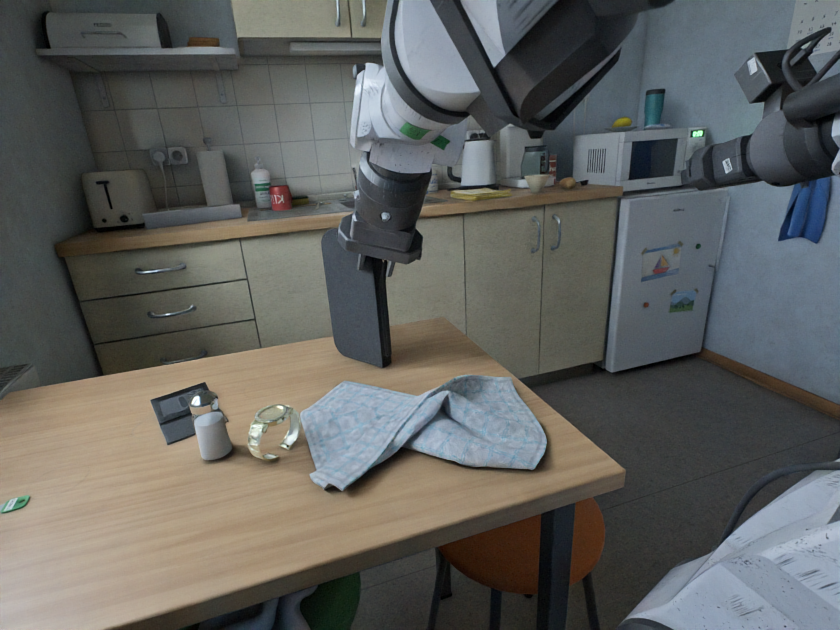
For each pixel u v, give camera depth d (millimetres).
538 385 2183
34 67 1420
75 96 1720
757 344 2079
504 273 1855
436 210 1659
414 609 1163
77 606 388
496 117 255
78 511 497
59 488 535
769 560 317
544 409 628
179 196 1938
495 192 1762
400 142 429
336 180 2115
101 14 1513
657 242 2010
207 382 769
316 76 1957
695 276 2144
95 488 531
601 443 1745
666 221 1989
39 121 1391
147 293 1469
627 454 1676
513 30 199
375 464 530
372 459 522
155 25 1529
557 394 2101
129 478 544
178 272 1478
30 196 1260
